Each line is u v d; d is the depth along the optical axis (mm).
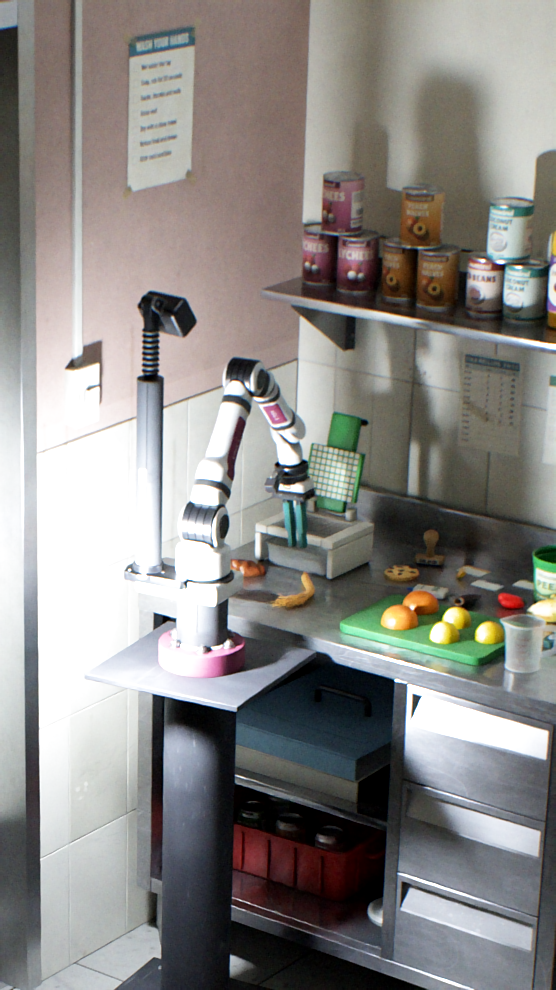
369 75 5738
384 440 6029
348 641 5509
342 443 5886
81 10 5195
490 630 5439
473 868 5469
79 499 5631
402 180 5774
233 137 5693
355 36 5728
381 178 5805
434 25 5600
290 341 6060
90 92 5300
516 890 5419
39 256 5318
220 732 5447
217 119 5634
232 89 5645
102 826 6023
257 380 5320
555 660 5410
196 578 5318
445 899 5563
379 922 5850
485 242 5695
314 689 6008
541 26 5448
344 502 5901
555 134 5509
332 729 5804
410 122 5713
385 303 5675
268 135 5785
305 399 6128
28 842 5813
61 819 5894
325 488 5910
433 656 5433
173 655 5375
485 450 5869
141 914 6237
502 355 5763
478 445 5876
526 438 5795
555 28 5430
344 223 5720
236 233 5794
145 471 5268
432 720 5417
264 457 6109
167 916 5653
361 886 5987
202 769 5470
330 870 5911
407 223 5607
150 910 6261
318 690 5931
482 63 5560
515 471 5840
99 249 5455
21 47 5101
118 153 5417
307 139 5890
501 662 5402
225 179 5712
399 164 5765
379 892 5980
